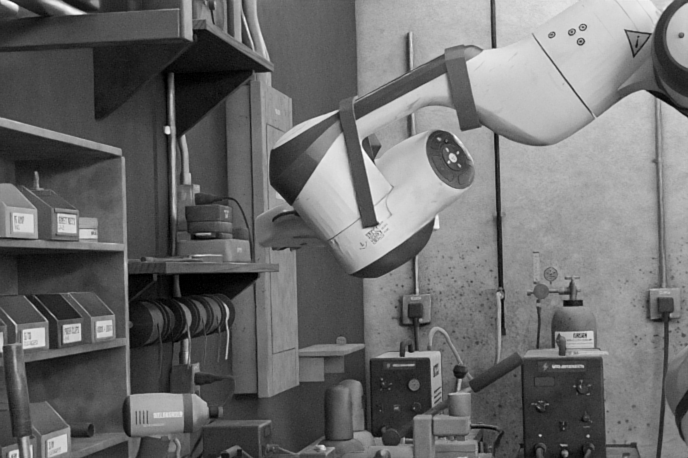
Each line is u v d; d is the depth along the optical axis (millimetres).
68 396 2229
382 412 5060
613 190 5649
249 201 3603
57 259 2236
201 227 2918
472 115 1395
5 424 1828
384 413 5061
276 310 3683
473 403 5727
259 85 3594
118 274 2219
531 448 4715
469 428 2548
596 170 5662
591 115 1396
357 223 1429
